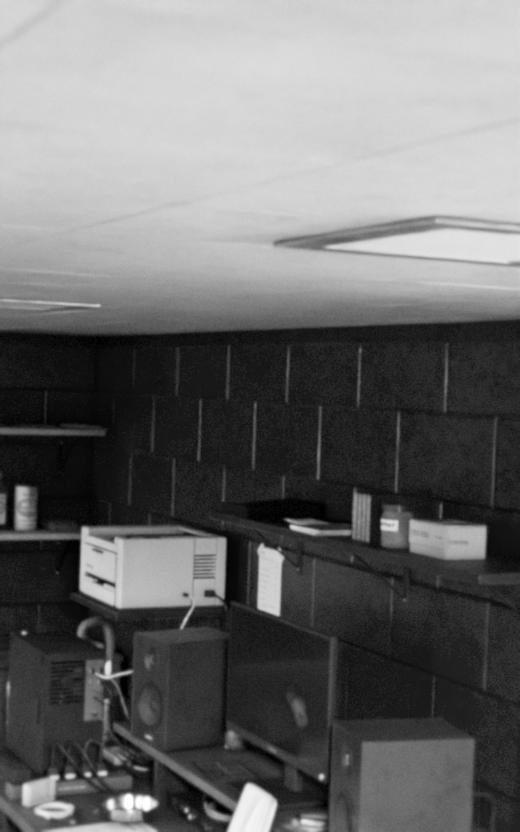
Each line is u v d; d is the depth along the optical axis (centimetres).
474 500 324.2
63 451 550.6
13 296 291.2
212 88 77.3
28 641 428.8
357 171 105.0
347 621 374.8
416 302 261.5
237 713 364.6
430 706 338.4
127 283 238.4
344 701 375.2
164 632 399.6
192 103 81.7
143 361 510.9
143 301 292.0
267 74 73.2
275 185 114.0
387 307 281.2
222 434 448.4
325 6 59.6
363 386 370.3
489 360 320.3
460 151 94.4
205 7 60.5
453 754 289.5
